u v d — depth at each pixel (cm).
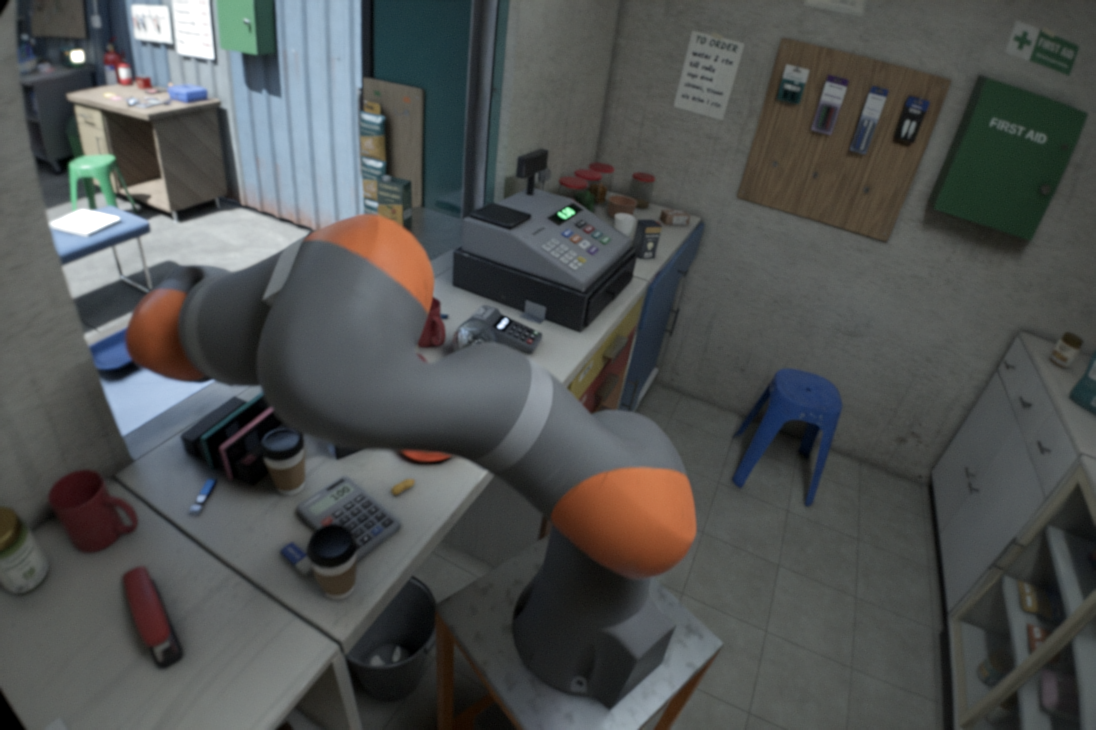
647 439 71.0
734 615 183.3
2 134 56.8
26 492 73.6
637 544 63.5
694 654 93.8
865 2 179.9
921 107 182.6
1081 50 154.8
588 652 83.4
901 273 215.5
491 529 178.1
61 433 77.1
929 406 233.4
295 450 86.0
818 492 237.9
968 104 178.0
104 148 363.1
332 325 46.6
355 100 320.7
